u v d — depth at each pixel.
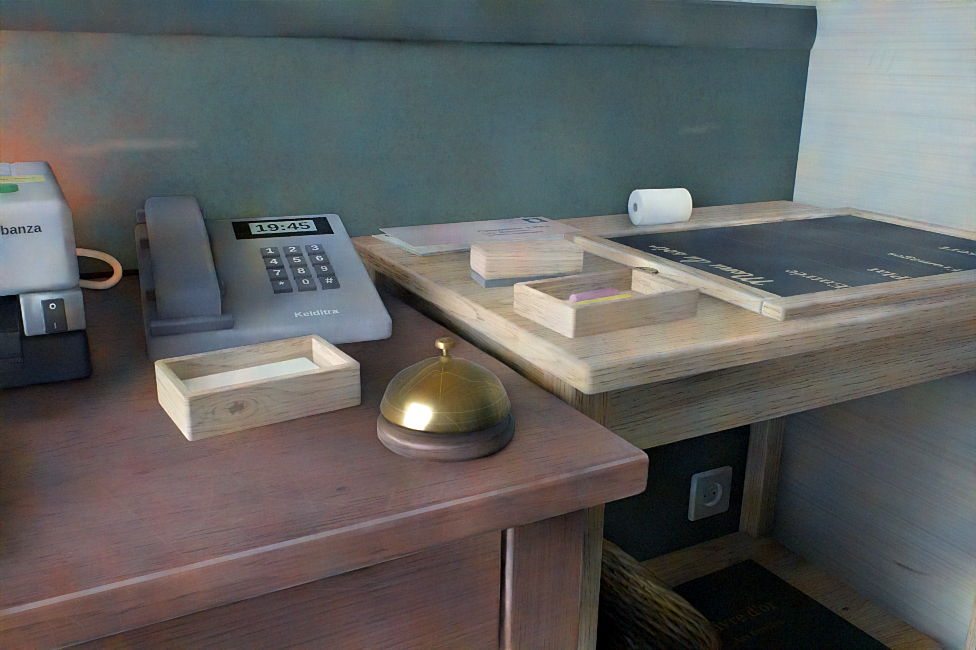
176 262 0.689
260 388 0.550
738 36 1.219
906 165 1.184
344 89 0.989
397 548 0.460
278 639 0.475
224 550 0.420
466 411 0.511
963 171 1.115
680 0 1.167
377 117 1.016
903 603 1.280
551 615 0.564
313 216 0.862
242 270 0.759
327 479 0.491
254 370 0.608
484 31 1.039
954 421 1.170
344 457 0.518
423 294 0.858
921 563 1.244
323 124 0.988
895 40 1.175
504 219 1.111
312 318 0.709
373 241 1.007
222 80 0.924
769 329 0.707
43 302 0.588
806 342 0.721
